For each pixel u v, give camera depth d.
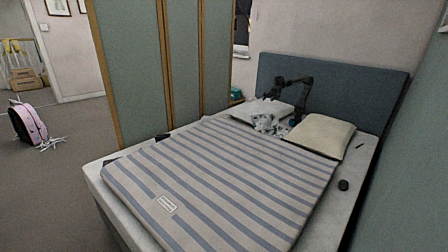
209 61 1.962
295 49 2.069
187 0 1.525
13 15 4.312
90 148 2.314
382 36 1.586
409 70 1.544
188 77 1.772
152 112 1.543
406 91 1.595
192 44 1.709
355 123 1.844
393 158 0.765
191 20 1.622
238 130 1.531
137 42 1.288
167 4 1.365
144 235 0.843
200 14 1.690
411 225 0.289
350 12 1.672
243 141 1.389
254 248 0.720
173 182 1.004
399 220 0.356
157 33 1.367
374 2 1.553
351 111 1.835
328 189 1.134
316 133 1.489
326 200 1.060
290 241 0.748
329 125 1.631
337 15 1.738
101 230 1.419
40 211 1.534
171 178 1.029
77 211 1.550
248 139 1.416
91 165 1.231
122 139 1.421
